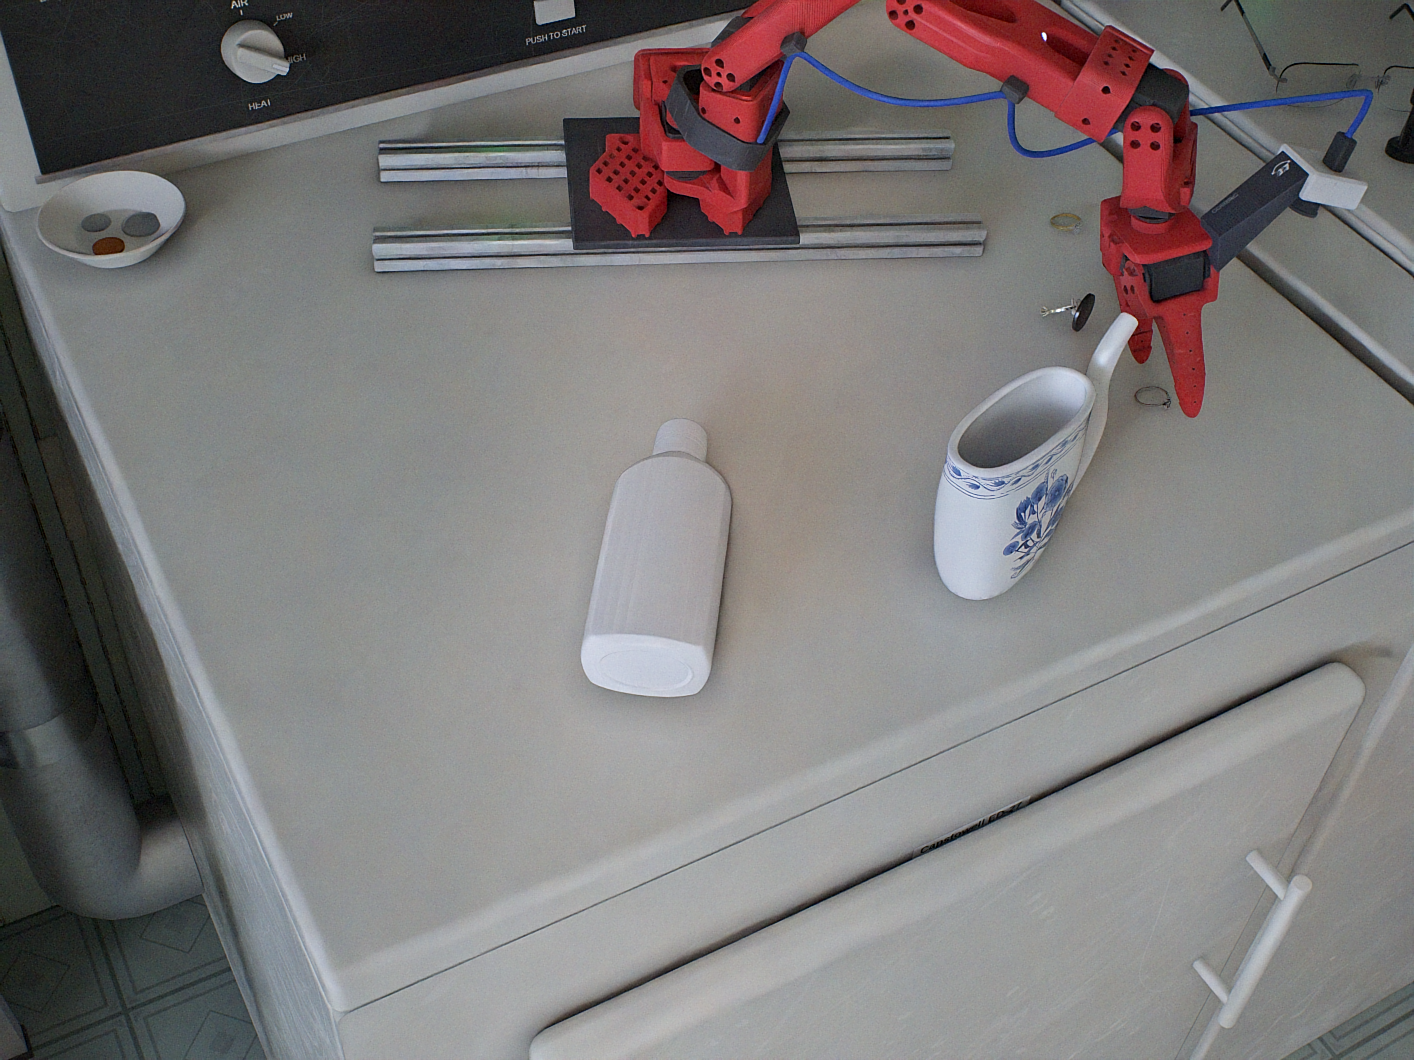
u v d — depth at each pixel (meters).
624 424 0.926
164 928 1.716
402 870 0.722
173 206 1.019
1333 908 1.341
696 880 0.779
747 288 1.017
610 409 0.935
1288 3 1.276
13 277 1.135
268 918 0.872
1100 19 1.254
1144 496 0.906
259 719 0.774
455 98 1.145
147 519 0.860
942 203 1.089
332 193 1.066
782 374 0.962
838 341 0.985
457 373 0.950
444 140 1.077
